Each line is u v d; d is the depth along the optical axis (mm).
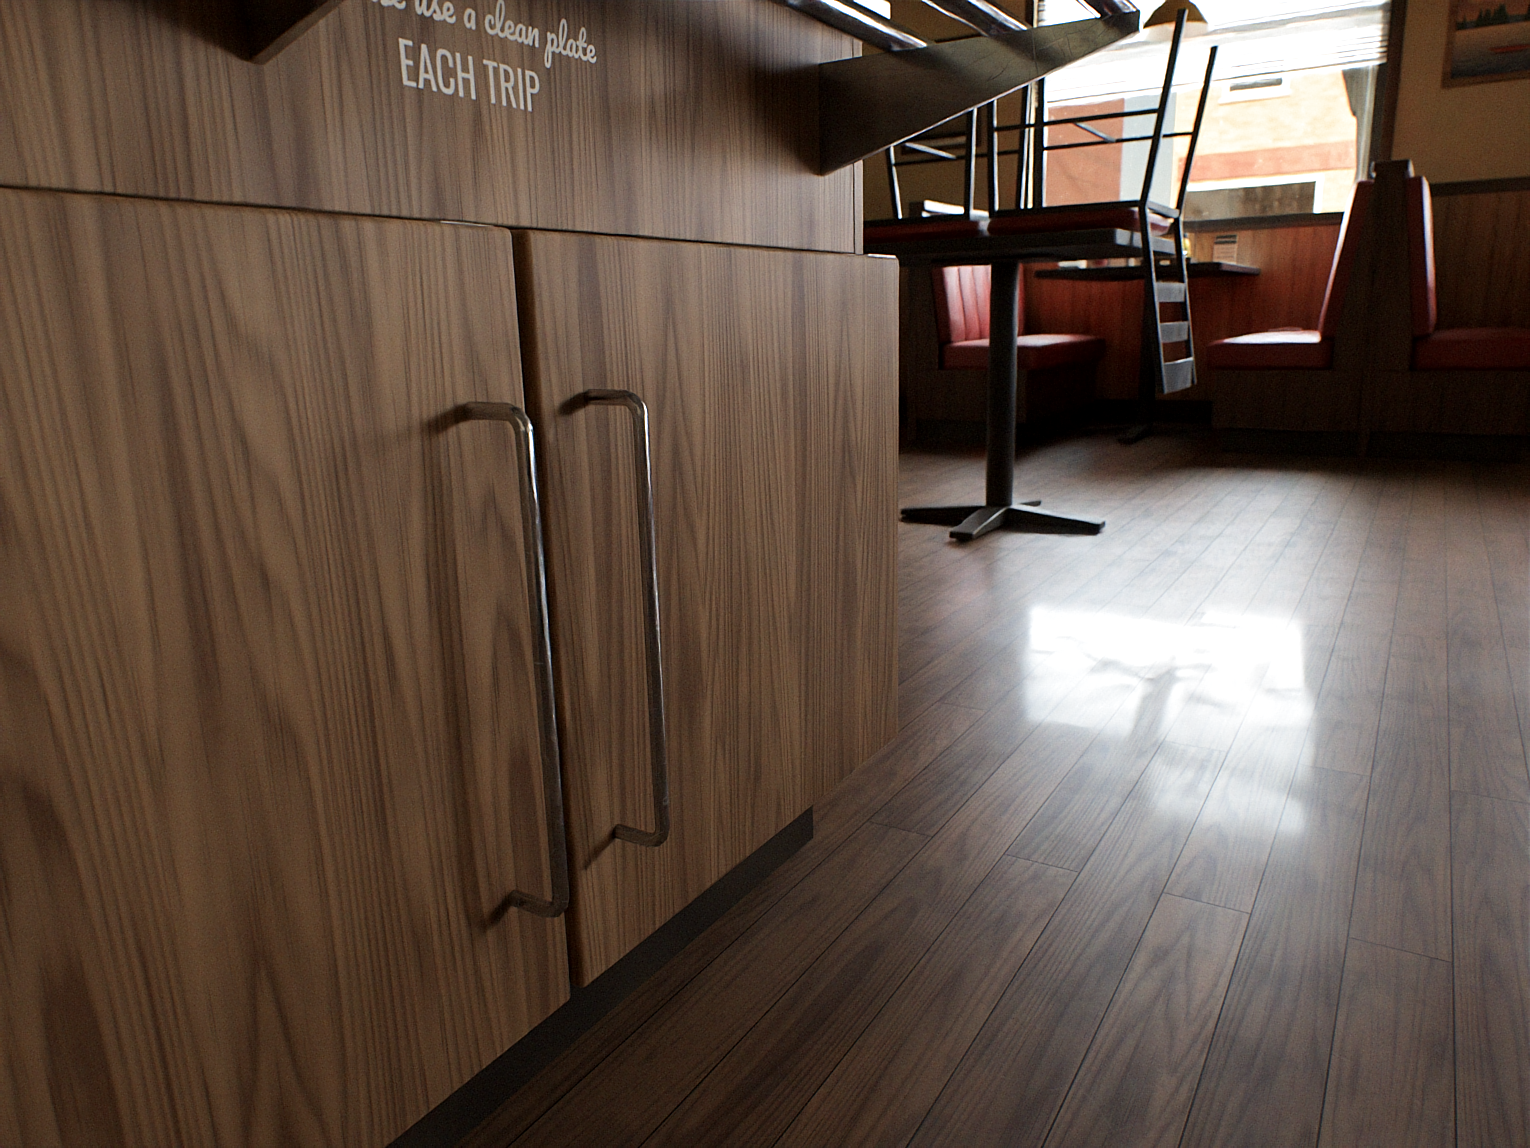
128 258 428
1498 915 1025
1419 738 1445
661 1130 781
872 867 1146
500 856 643
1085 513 3115
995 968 964
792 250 865
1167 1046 856
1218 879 1103
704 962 985
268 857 509
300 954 529
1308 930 1009
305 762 521
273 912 514
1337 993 915
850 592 1012
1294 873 1111
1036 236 2419
